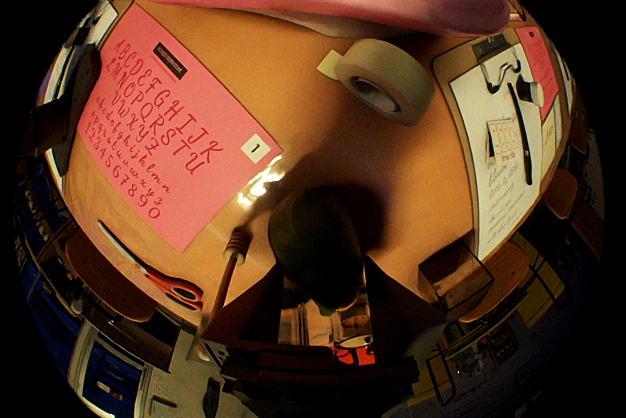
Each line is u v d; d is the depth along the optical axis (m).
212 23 0.066
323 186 0.138
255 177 0.131
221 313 0.074
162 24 0.053
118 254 0.169
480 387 1.172
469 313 0.361
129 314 0.273
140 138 0.101
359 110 0.110
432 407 1.599
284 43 0.083
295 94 0.103
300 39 0.082
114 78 0.063
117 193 0.123
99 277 0.247
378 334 0.092
